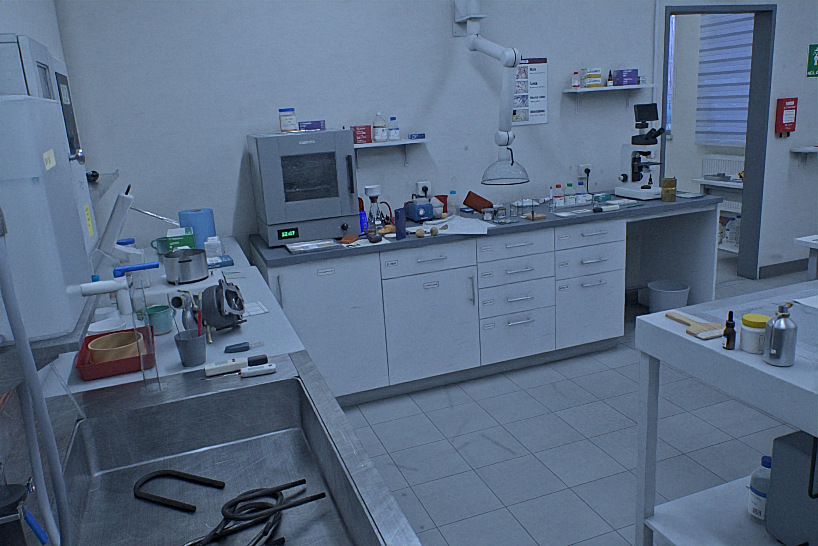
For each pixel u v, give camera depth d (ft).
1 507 2.577
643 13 14.485
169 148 11.644
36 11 8.778
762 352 5.690
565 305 12.522
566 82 14.178
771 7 15.669
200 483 5.017
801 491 6.304
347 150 11.044
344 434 4.632
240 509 4.573
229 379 5.720
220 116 11.830
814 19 16.255
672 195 13.020
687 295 13.903
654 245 15.308
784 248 17.612
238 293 7.000
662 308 13.925
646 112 13.308
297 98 12.241
